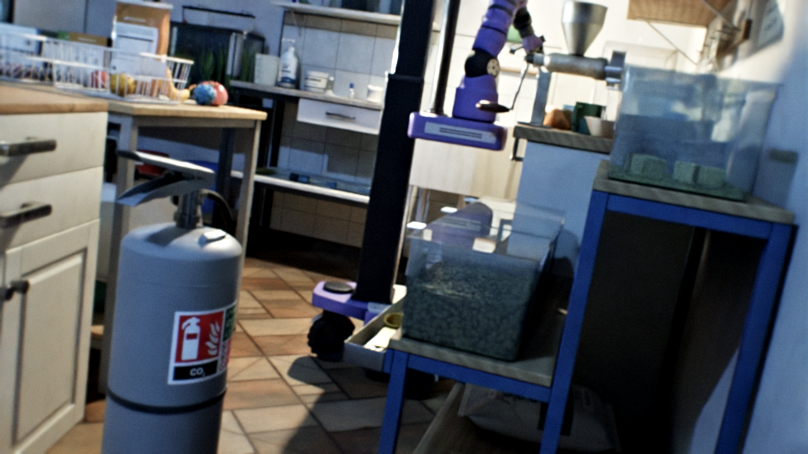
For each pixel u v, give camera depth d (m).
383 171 2.191
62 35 2.349
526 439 1.569
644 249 1.807
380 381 2.270
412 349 1.127
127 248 1.155
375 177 2.195
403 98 2.154
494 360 1.107
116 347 1.184
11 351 1.373
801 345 0.867
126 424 1.182
